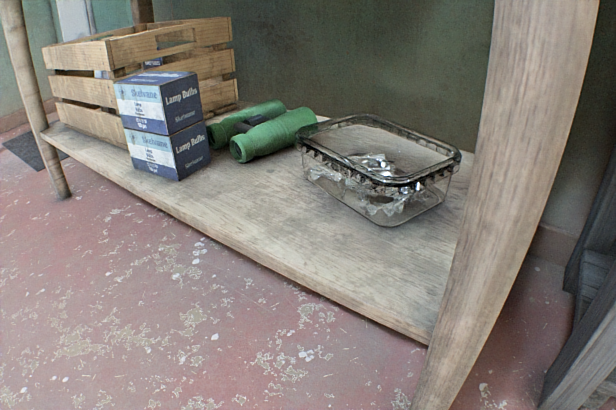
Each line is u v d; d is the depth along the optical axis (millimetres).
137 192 498
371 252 364
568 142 526
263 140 530
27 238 719
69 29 1479
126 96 464
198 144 512
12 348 465
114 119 566
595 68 447
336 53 714
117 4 1382
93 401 410
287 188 474
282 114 572
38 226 760
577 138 513
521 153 165
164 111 442
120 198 860
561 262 612
